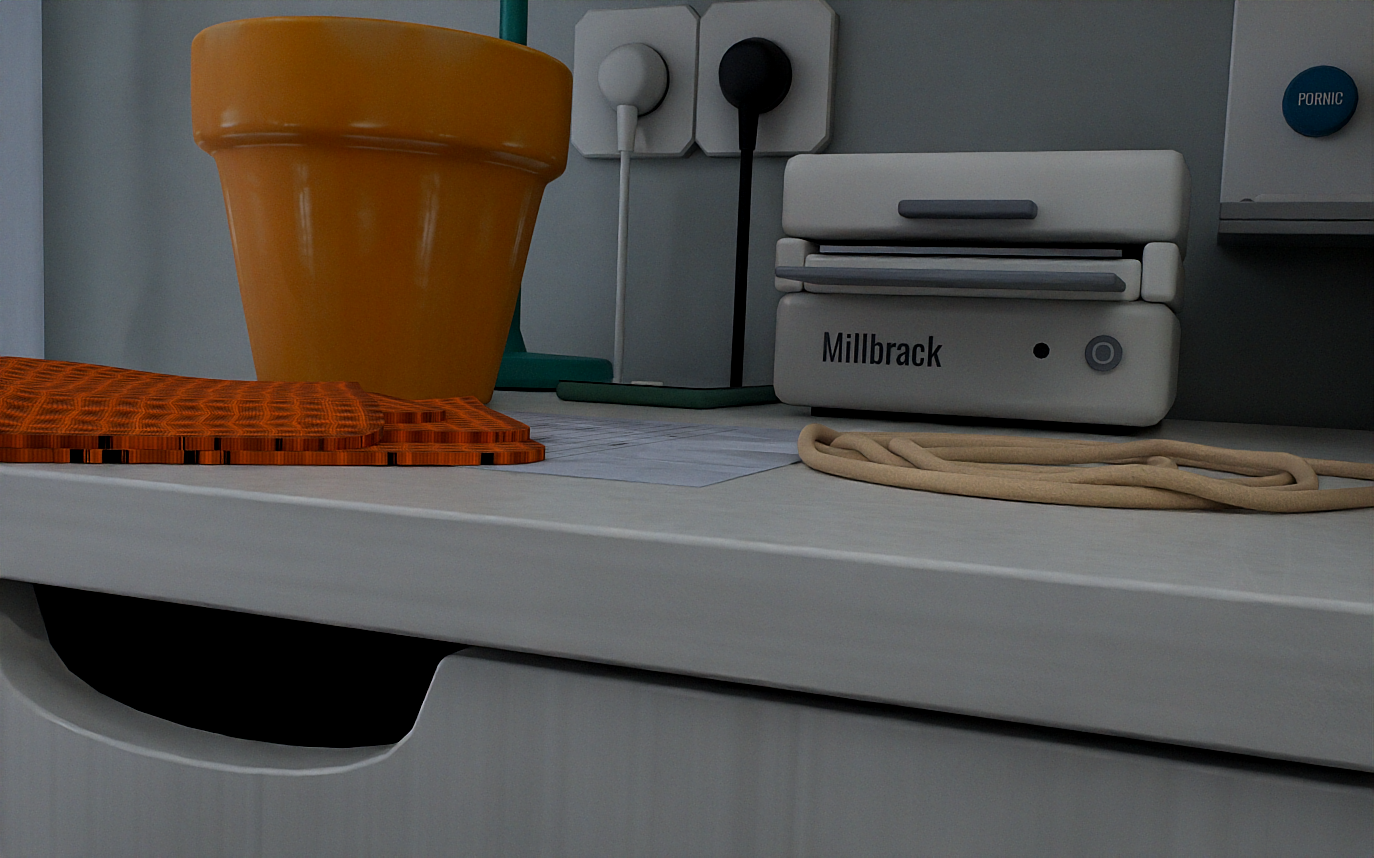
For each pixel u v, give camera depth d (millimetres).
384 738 461
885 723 198
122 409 293
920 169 503
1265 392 643
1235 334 647
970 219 498
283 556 232
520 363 639
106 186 901
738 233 710
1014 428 508
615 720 214
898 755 197
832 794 201
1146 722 180
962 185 498
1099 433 495
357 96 440
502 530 215
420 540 221
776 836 205
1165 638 178
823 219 518
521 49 466
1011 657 186
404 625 223
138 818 253
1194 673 177
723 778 208
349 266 460
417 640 627
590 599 210
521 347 686
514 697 221
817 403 523
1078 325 482
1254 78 629
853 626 194
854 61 707
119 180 897
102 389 331
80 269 915
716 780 208
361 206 455
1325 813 176
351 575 227
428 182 459
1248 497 259
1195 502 262
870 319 510
